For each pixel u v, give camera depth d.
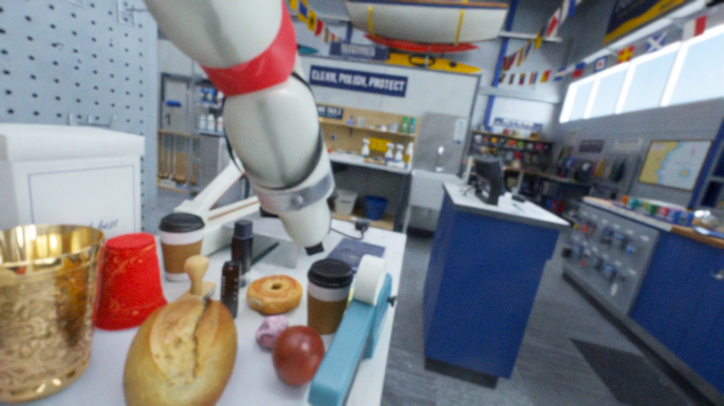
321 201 0.257
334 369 0.236
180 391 0.235
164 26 0.158
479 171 1.502
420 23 4.556
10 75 0.356
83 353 0.276
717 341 1.470
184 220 0.454
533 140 8.516
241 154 0.214
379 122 3.449
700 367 1.524
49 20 0.381
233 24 0.158
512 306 1.309
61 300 0.242
